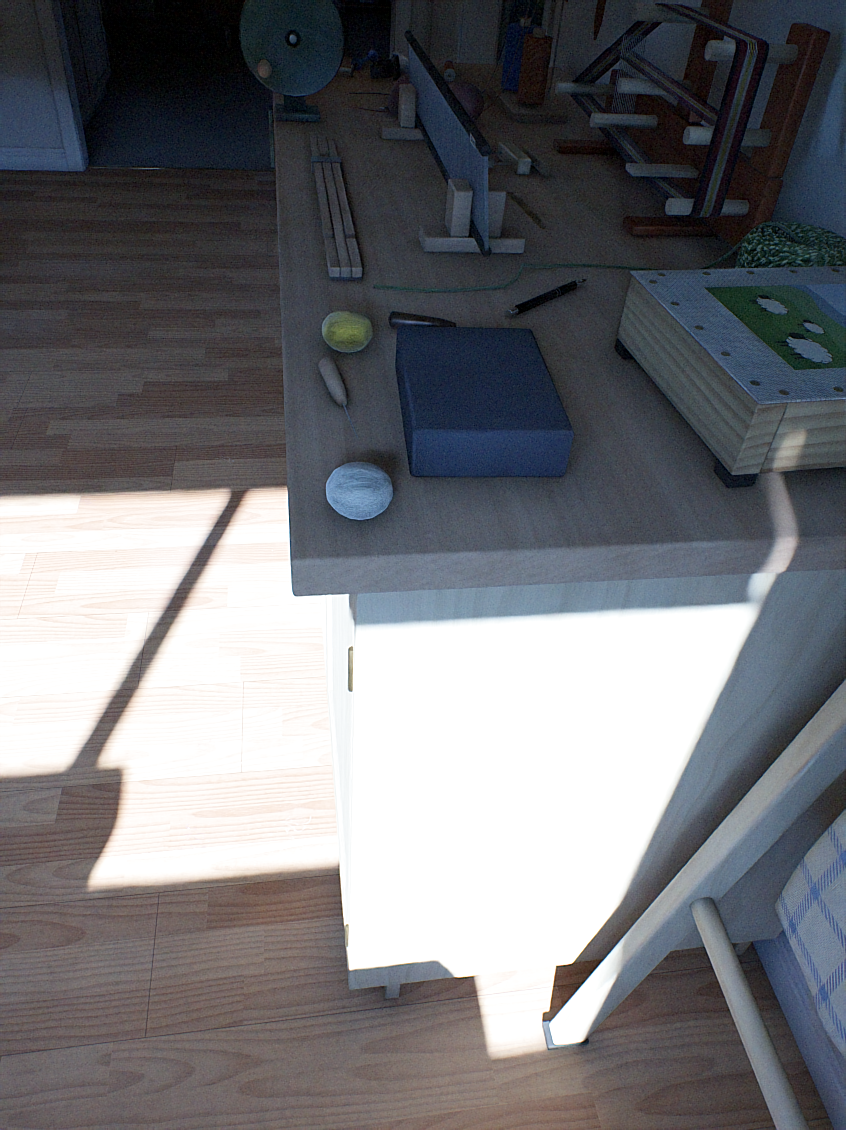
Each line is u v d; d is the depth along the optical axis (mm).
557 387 736
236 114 4328
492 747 728
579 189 1167
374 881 858
